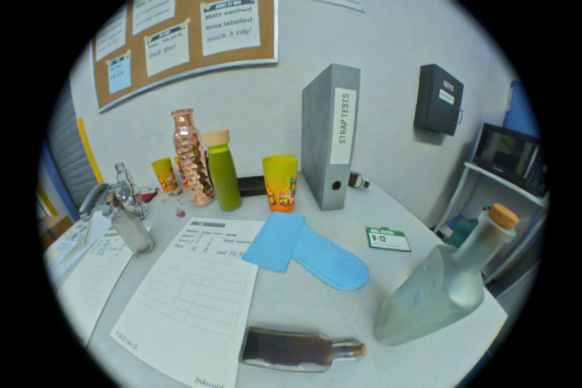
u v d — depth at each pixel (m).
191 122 0.276
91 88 0.216
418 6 0.218
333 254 0.231
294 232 0.274
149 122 0.403
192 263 0.206
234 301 0.160
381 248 0.236
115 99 0.292
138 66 0.264
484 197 0.627
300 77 0.429
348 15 0.294
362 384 0.072
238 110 0.463
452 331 0.086
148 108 0.373
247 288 0.179
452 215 0.951
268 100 0.461
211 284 0.178
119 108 0.326
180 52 0.291
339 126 0.248
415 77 0.429
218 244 0.249
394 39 0.339
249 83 0.418
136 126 0.392
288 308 0.159
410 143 0.612
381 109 0.514
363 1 0.249
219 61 0.346
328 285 0.186
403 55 0.377
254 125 0.502
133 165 0.471
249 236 0.272
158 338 0.093
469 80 0.396
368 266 0.208
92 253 0.161
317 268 0.209
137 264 0.181
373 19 0.296
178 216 0.324
